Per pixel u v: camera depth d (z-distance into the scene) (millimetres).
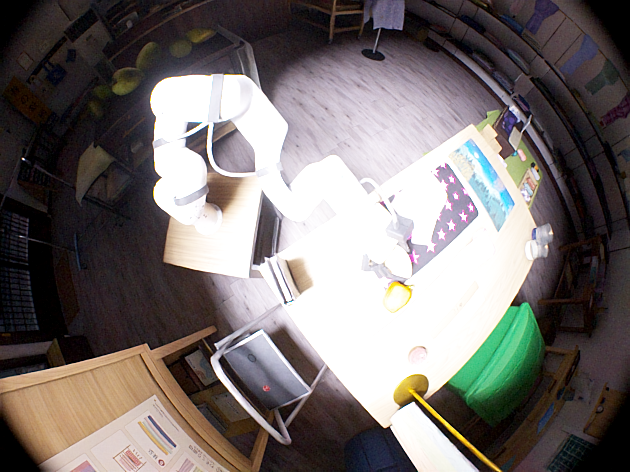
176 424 399
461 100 1763
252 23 1650
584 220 1043
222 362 1201
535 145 1613
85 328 1159
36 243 1052
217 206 781
